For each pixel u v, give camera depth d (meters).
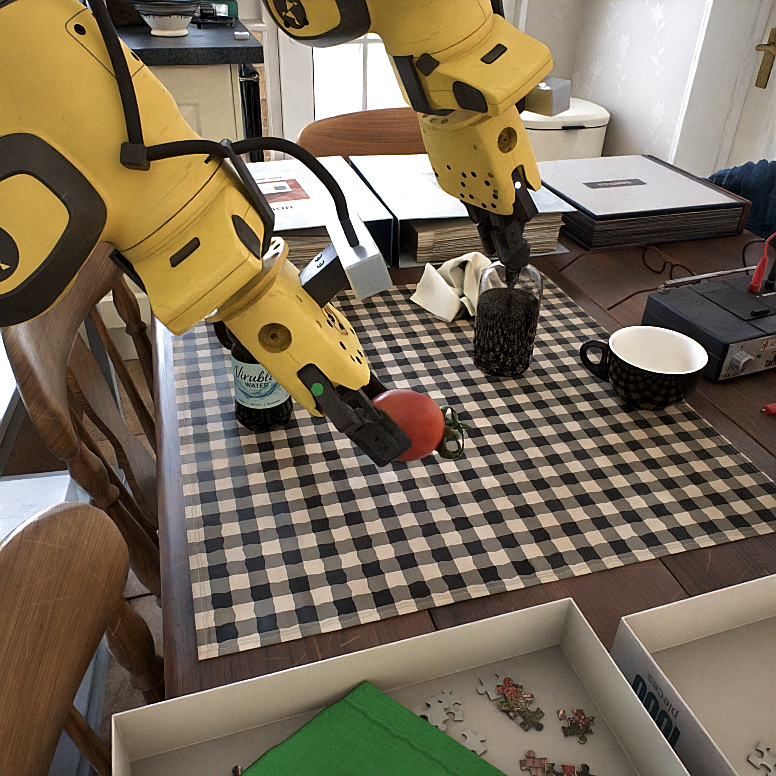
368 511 0.623
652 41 2.226
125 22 2.020
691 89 2.085
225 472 0.662
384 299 0.966
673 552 0.591
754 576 0.573
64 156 0.377
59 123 0.370
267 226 0.442
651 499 0.645
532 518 0.620
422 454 0.555
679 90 2.140
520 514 0.624
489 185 0.626
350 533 0.601
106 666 1.134
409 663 0.470
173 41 1.827
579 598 0.550
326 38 0.556
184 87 1.825
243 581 0.555
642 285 1.025
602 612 0.540
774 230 1.255
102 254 0.973
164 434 0.710
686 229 1.161
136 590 1.504
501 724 0.460
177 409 0.744
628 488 0.656
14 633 0.418
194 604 0.536
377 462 0.535
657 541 0.601
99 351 1.336
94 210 0.385
